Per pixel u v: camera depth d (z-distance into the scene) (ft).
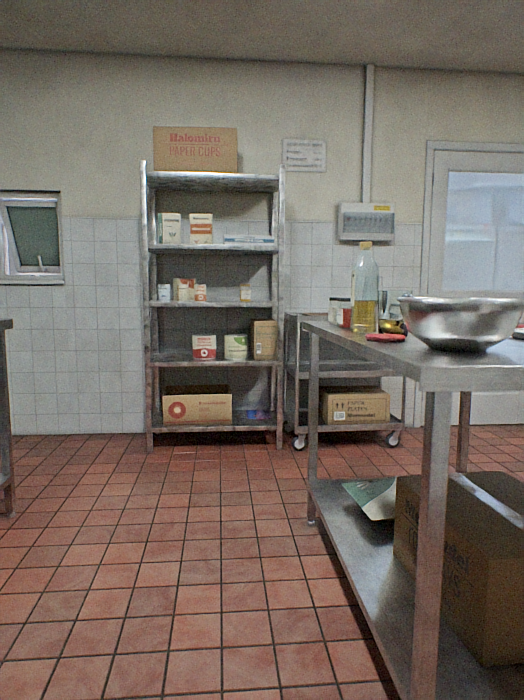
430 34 9.290
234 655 4.421
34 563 5.876
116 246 10.630
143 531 6.667
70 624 4.814
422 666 3.008
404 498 4.645
